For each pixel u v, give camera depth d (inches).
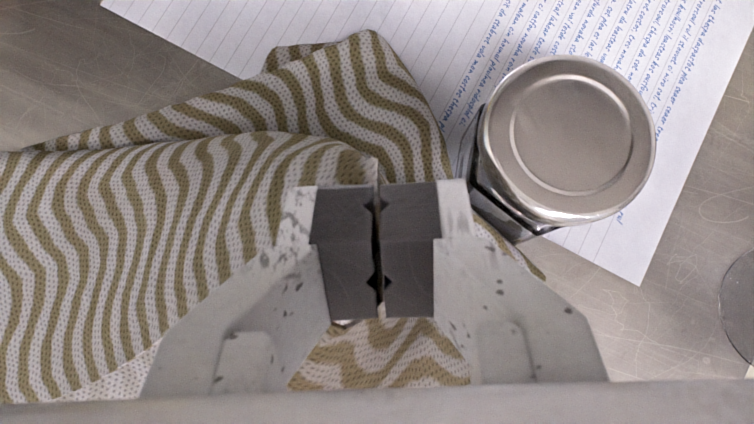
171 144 8.29
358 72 9.86
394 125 9.83
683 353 10.22
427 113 9.79
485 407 1.98
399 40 11.04
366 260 3.33
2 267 8.68
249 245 5.02
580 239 10.49
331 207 3.49
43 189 8.81
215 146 7.32
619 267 10.43
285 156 5.38
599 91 7.91
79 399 9.08
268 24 10.96
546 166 7.67
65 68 10.61
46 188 8.80
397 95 9.84
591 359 2.44
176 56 10.76
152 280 6.76
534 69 7.89
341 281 3.43
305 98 10.02
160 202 7.21
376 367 5.46
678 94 11.12
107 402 2.13
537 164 7.66
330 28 11.01
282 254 3.16
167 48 10.78
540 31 11.22
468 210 3.38
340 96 9.96
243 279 2.99
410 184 3.64
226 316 2.76
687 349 10.23
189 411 2.04
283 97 10.04
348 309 3.60
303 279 3.19
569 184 7.63
